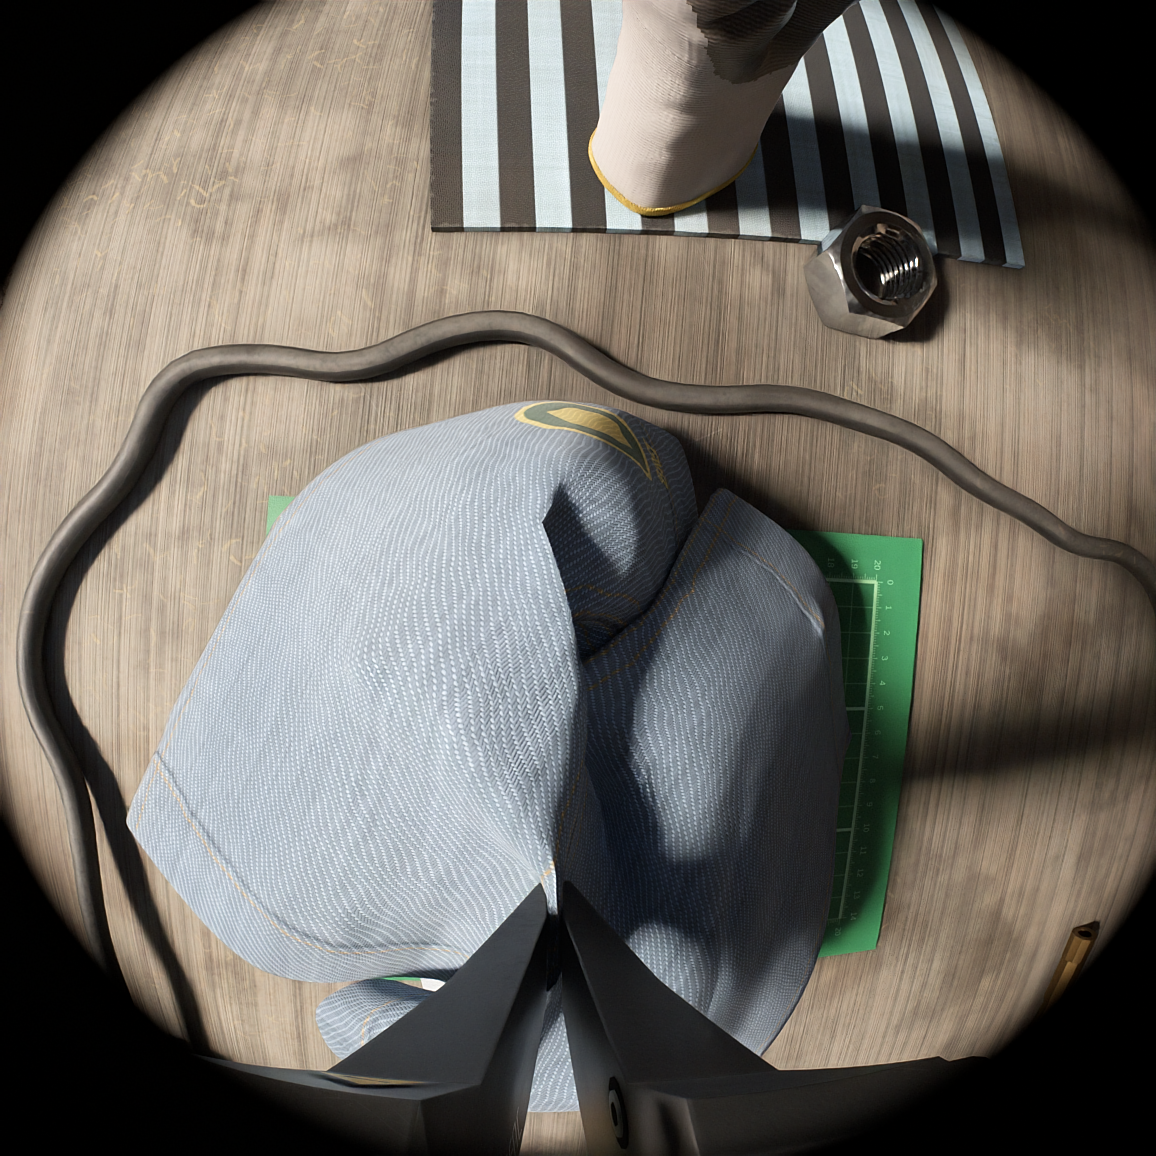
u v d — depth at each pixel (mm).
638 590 123
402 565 111
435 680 98
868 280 213
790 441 209
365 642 104
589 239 197
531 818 94
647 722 117
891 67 211
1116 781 238
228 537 181
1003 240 219
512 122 189
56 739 165
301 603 129
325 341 185
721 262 204
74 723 174
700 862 117
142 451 169
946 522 219
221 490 181
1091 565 232
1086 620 232
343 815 110
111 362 174
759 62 132
